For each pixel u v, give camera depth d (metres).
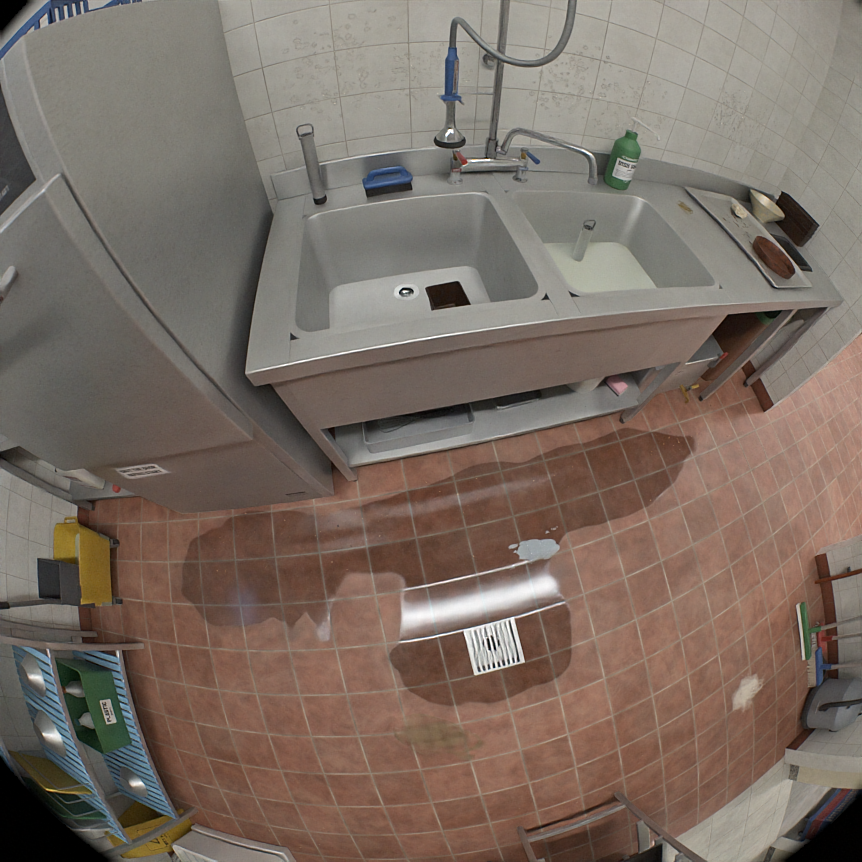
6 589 0.449
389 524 1.356
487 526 1.361
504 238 0.891
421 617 1.179
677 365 1.130
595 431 1.570
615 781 0.746
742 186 1.121
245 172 0.734
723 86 0.700
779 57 0.467
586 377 1.015
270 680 0.997
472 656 1.105
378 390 0.829
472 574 1.266
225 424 0.609
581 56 0.691
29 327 0.249
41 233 0.173
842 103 0.421
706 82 0.705
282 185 0.908
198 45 0.348
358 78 0.695
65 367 0.340
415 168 0.979
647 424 1.590
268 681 0.993
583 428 1.577
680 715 0.883
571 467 1.485
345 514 1.369
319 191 0.888
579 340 0.825
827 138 0.646
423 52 0.660
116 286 0.297
